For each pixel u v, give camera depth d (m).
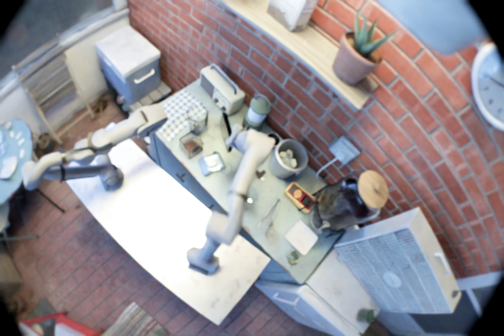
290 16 0.642
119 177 0.986
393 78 0.639
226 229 0.550
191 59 1.387
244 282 0.960
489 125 0.439
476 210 0.607
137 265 1.631
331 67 0.662
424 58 0.514
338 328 0.977
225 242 0.559
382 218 1.068
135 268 1.619
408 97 0.637
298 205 1.117
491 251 0.587
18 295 1.193
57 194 1.648
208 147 1.157
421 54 0.515
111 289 1.509
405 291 0.806
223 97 1.145
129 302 1.506
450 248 0.792
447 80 0.493
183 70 1.539
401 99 0.662
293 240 1.074
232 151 1.176
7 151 1.008
